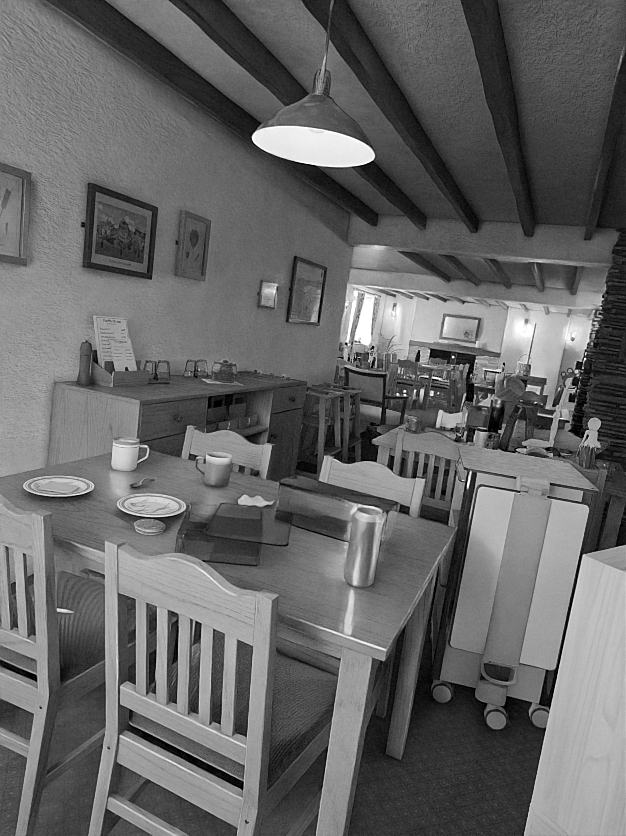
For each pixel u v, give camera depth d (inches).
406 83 97.38
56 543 52.59
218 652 57.67
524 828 65.16
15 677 53.02
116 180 106.54
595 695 57.77
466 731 79.49
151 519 57.76
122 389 103.39
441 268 315.86
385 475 77.06
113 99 102.75
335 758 45.29
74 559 53.86
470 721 81.68
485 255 201.04
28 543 47.96
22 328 93.98
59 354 101.89
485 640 78.16
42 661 50.37
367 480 77.98
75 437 100.71
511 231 194.90
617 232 183.43
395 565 56.47
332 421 185.81
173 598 41.80
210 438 85.94
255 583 48.74
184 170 123.56
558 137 112.43
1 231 87.00
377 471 77.50
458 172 144.75
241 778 44.67
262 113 121.47
